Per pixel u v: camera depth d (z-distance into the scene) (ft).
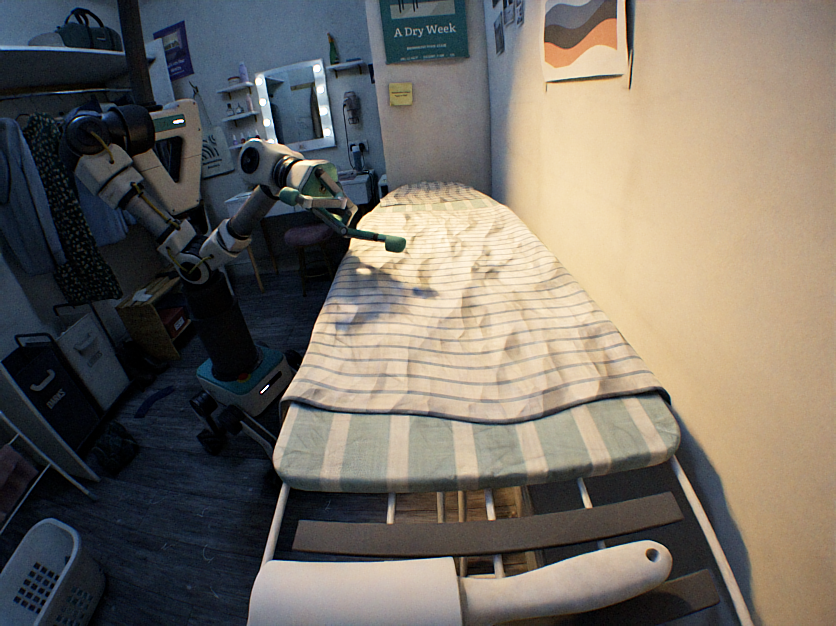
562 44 1.427
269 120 7.023
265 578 0.446
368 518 3.250
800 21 0.309
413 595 0.410
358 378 1.043
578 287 1.330
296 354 4.054
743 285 0.668
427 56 3.062
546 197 2.149
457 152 3.634
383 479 0.741
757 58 0.460
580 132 1.511
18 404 2.853
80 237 4.129
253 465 3.938
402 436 0.839
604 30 1.040
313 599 0.413
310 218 8.483
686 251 0.896
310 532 0.662
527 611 0.405
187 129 2.415
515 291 1.388
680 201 0.890
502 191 3.354
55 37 2.987
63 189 3.675
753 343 0.639
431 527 0.650
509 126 2.758
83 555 2.294
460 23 2.845
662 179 0.963
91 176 1.779
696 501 0.566
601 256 1.497
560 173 1.857
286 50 6.293
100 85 5.145
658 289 1.070
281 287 8.383
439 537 0.628
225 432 4.284
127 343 5.761
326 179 1.562
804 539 0.394
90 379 4.269
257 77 6.499
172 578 2.645
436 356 1.093
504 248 1.788
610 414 0.791
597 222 1.497
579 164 1.592
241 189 8.106
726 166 0.666
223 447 4.209
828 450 0.388
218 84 6.673
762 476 0.566
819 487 0.391
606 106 1.218
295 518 3.295
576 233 1.755
